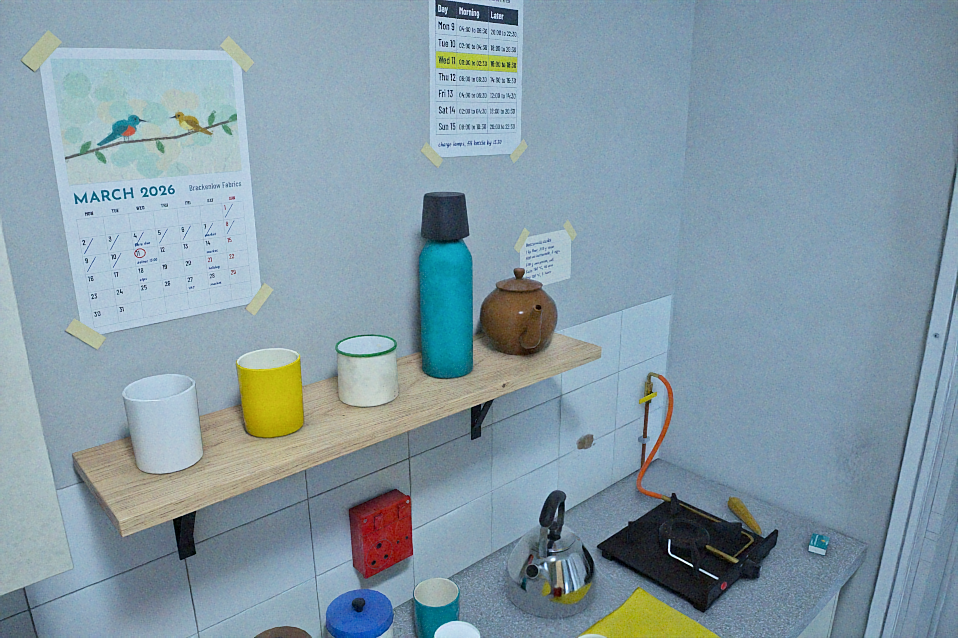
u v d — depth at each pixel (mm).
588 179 1437
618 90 1441
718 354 1699
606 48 1388
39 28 748
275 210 990
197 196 909
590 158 1427
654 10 1465
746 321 1626
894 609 1441
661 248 1674
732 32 1507
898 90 1291
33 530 578
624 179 1518
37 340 816
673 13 1512
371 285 1130
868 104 1335
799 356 1546
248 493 1050
